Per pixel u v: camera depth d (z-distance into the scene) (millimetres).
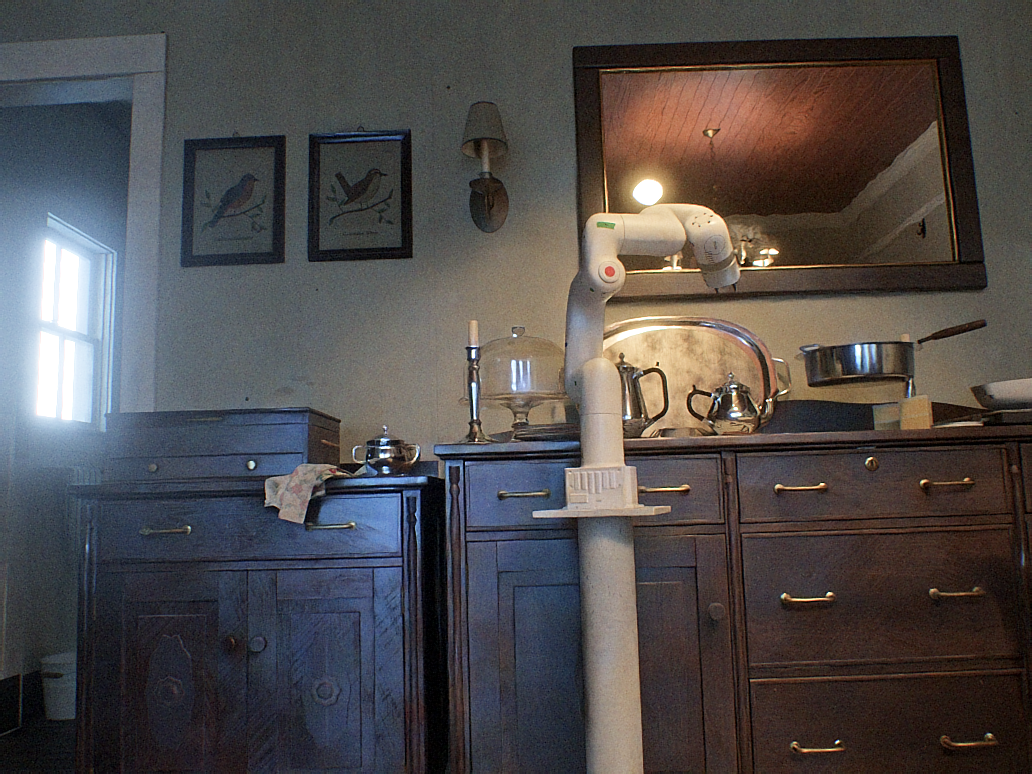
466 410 2286
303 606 1797
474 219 2351
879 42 2363
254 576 1799
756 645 1687
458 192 2369
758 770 1652
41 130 3619
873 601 1692
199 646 1785
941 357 2273
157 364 2325
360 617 1791
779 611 1695
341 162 2383
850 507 1719
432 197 2369
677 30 2418
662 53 2374
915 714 1661
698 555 1714
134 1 2475
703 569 1710
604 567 1514
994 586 1690
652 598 1707
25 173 3495
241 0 2466
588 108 2357
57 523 3658
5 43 2445
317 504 1816
